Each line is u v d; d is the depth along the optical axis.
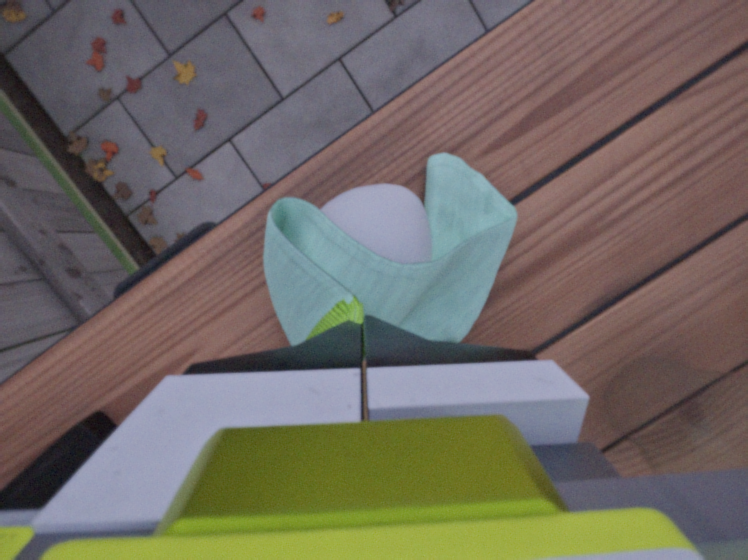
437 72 0.172
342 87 1.002
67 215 0.952
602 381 0.201
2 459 0.202
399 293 0.130
